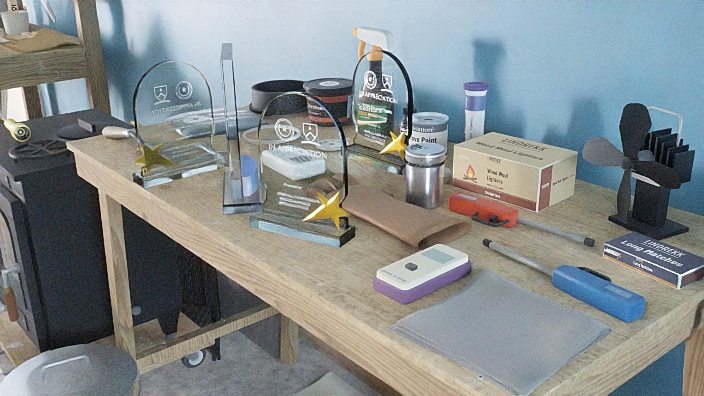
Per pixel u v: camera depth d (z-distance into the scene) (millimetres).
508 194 1181
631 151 1022
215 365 2168
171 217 1244
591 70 1265
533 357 771
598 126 1281
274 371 2134
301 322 987
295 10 1889
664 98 1175
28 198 1707
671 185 977
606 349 793
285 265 997
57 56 2762
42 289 1790
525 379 734
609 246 985
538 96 1365
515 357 771
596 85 1264
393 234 1055
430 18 1528
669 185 981
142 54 2691
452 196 1153
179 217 1193
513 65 1392
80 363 1621
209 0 2216
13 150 1768
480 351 780
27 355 2036
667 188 988
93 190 1800
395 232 1050
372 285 939
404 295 883
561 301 891
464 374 756
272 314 2040
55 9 3299
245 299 2306
